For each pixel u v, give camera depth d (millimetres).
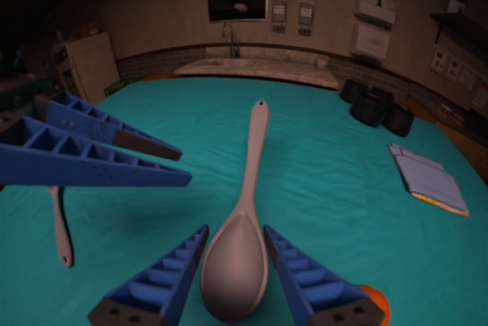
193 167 278
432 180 221
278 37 1042
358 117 398
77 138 59
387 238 171
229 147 317
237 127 369
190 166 280
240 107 446
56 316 78
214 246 134
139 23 1143
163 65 1441
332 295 59
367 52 790
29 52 978
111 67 1418
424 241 152
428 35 543
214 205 225
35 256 122
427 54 636
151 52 1352
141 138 107
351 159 291
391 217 194
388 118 370
